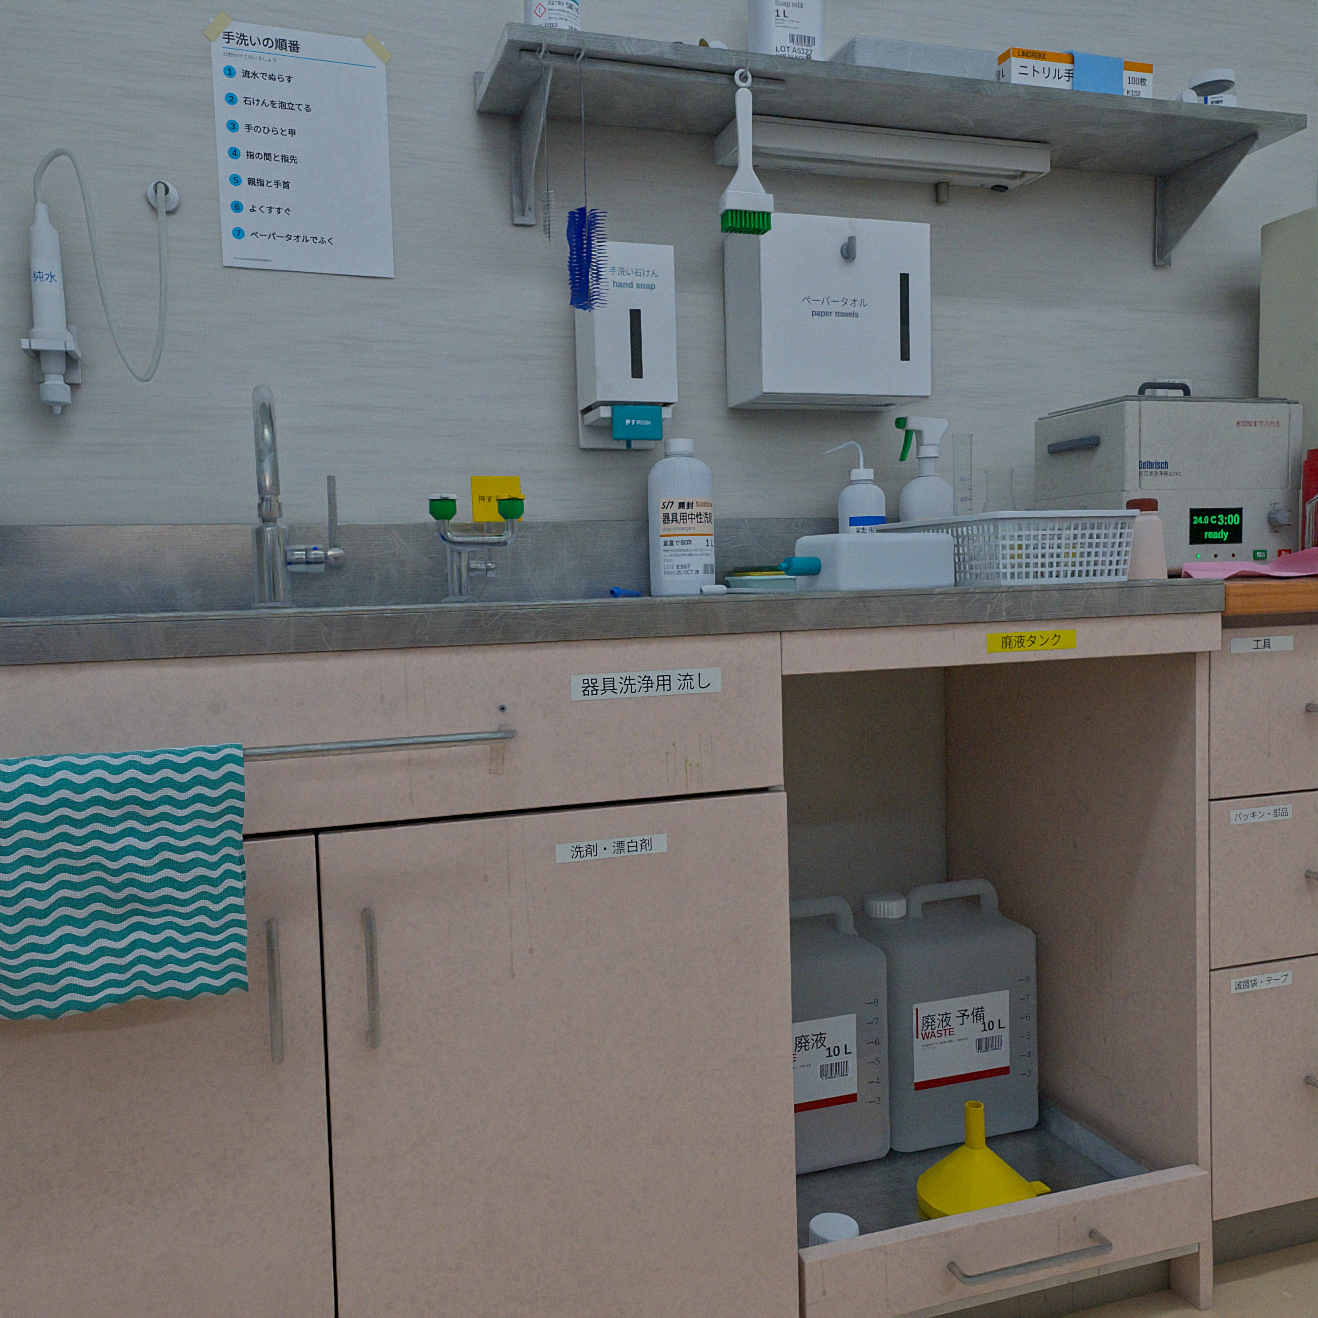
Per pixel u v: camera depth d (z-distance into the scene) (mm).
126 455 1483
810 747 1792
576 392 1660
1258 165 2011
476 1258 1108
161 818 941
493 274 1614
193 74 1484
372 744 996
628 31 1655
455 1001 1088
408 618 1049
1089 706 1536
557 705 1101
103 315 1467
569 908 1117
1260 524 1674
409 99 1567
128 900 935
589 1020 1130
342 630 1032
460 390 1609
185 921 954
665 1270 1170
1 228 1428
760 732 1169
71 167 1447
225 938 963
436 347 1596
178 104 1480
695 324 1711
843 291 1631
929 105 1612
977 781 1787
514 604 1079
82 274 1457
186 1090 1018
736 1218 1192
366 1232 1074
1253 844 1401
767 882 1182
